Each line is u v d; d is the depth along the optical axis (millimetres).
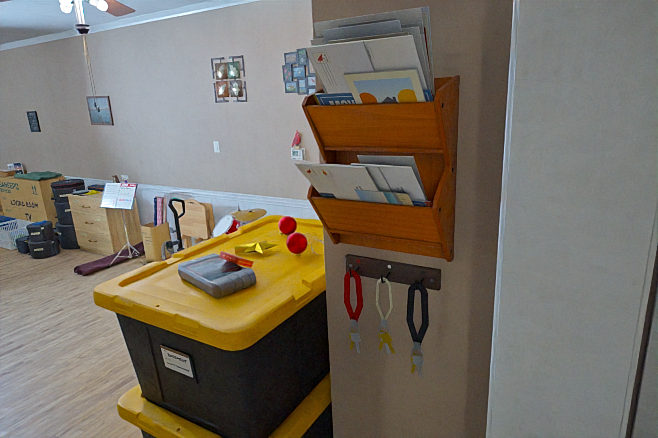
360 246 991
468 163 819
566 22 530
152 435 1235
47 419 2704
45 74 6019
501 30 734
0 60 6544
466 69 778
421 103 720
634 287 564
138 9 4396
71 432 2587
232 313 992
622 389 603
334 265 1043
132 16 4738
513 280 643
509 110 591
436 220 774
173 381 1129
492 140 786
